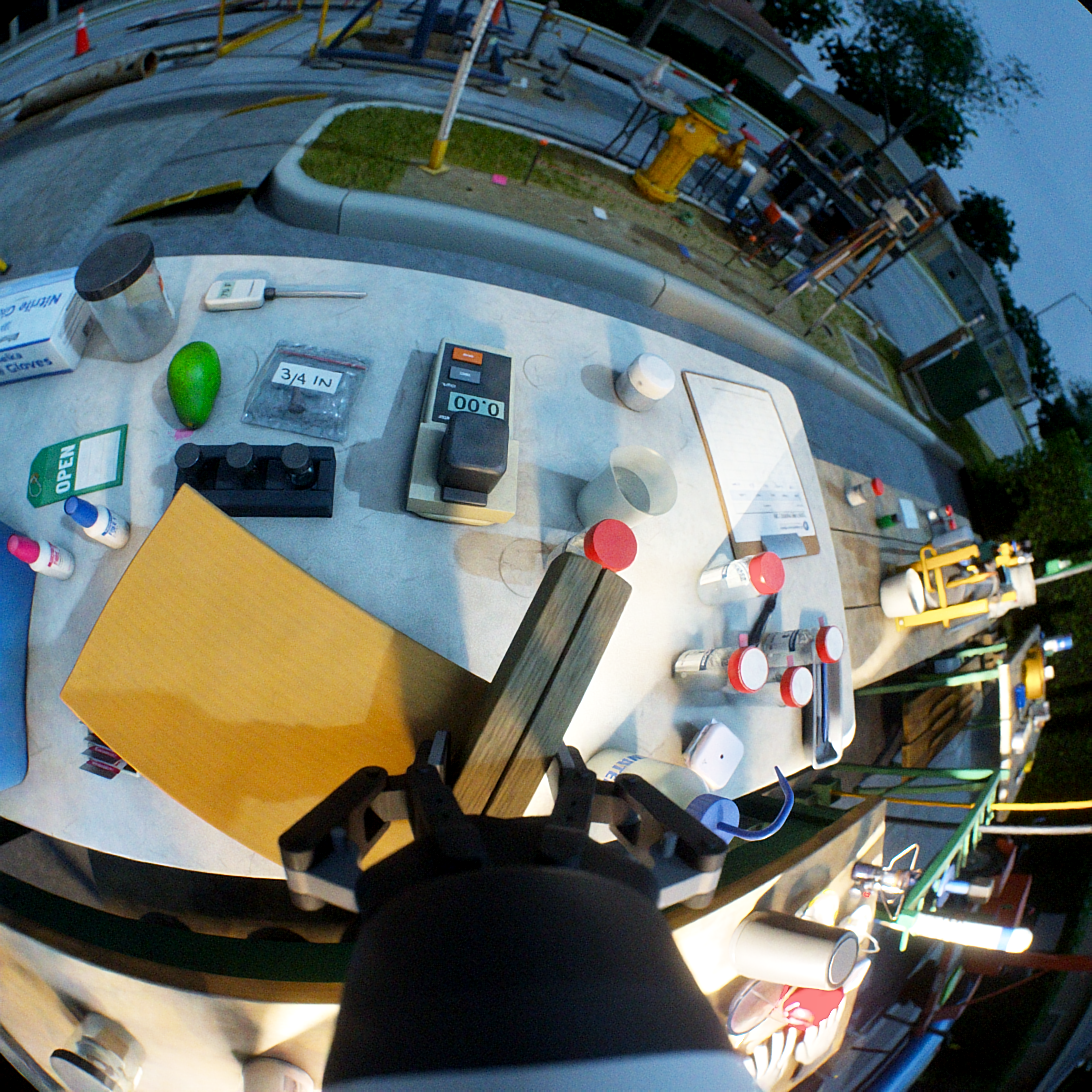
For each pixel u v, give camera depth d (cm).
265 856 14.9
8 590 16.9
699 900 9.9
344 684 19.4
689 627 48.4
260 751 16.6
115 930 16.7
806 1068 27.0
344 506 36.7
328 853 9.3
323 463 33.8
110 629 14.5
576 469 48.0
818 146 436.2
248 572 18.8
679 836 11.1
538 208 156.2
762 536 57.4
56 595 22.1
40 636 20.3
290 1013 16.2
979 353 269.5
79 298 23.0
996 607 161.7
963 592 83.2
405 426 41.2
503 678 18.1
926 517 127.6
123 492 27.5
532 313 52.4
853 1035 85.6
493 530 42.0
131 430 28.8
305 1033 15.7
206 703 16.0
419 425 40.3
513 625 40.2
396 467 39.7
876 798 50.1
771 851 49.5
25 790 14.7
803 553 59.7
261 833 15.2
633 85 166.8
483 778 16.3
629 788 14.3
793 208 301.2
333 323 40.8
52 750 18.1
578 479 47.7
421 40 161.7
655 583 48.1
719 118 142.8
